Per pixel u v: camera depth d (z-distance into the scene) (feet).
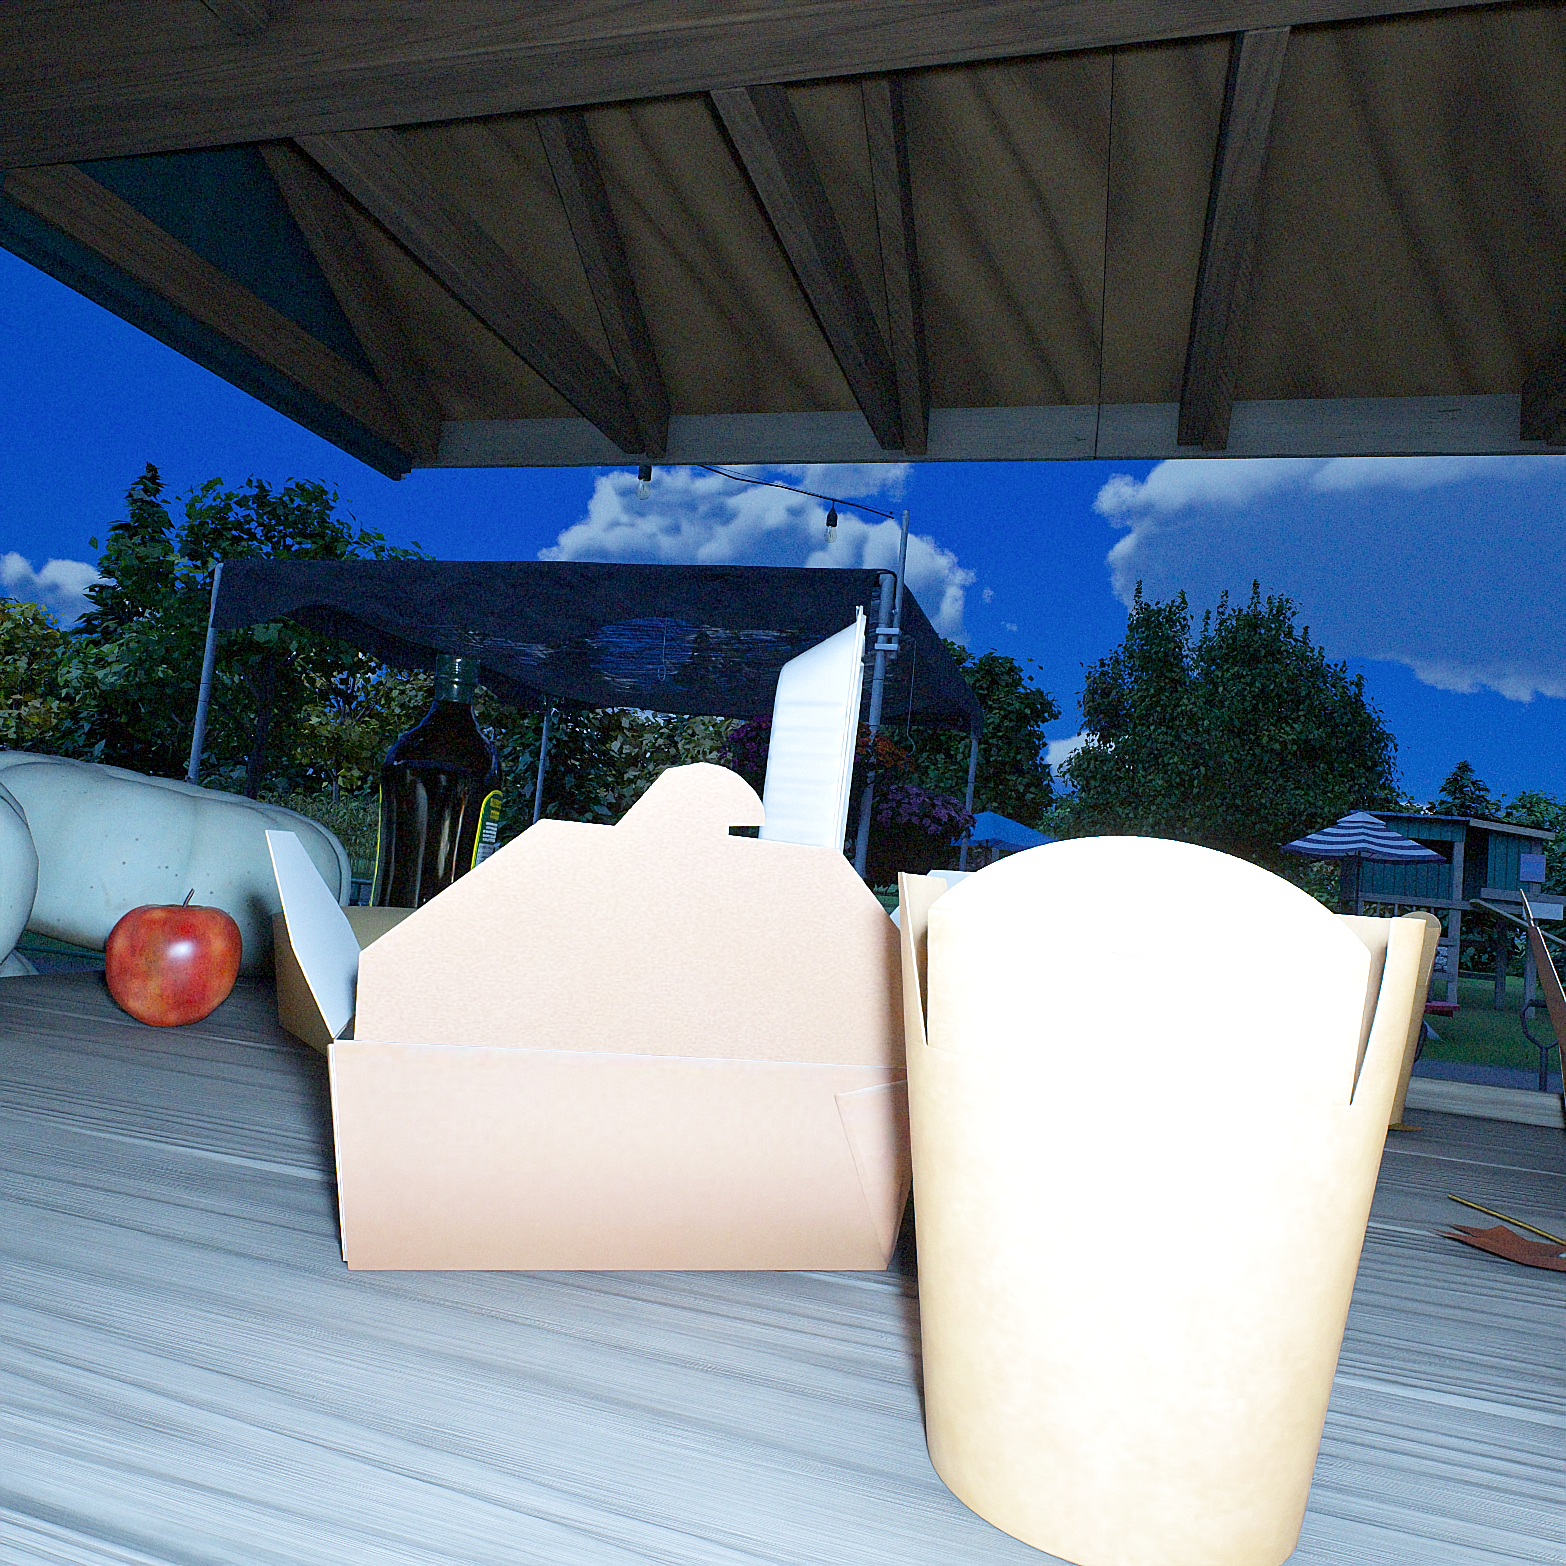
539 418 7.369
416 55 3.657
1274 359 5.938
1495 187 5.072
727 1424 0.808
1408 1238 1.468
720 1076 1.099
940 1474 0.758
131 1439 0.716
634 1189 1.085
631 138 5.770
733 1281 1.088
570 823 1.008
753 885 1.062
